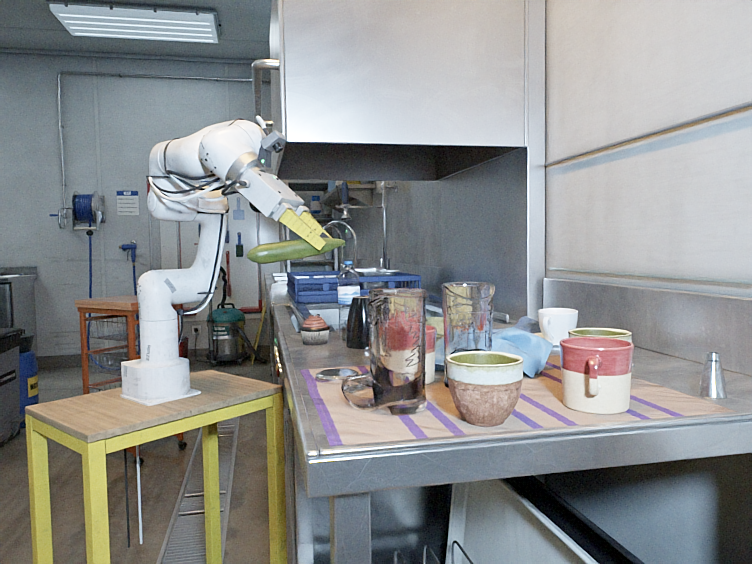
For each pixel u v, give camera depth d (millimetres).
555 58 1465
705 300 964
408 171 2208
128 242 5589
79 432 1041
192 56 5572
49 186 5422
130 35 4776
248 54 5540
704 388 766
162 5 4404
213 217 1253
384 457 577
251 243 5813
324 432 644
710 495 994
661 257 1099
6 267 5367
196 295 1305
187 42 5195
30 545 2164
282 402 1365
